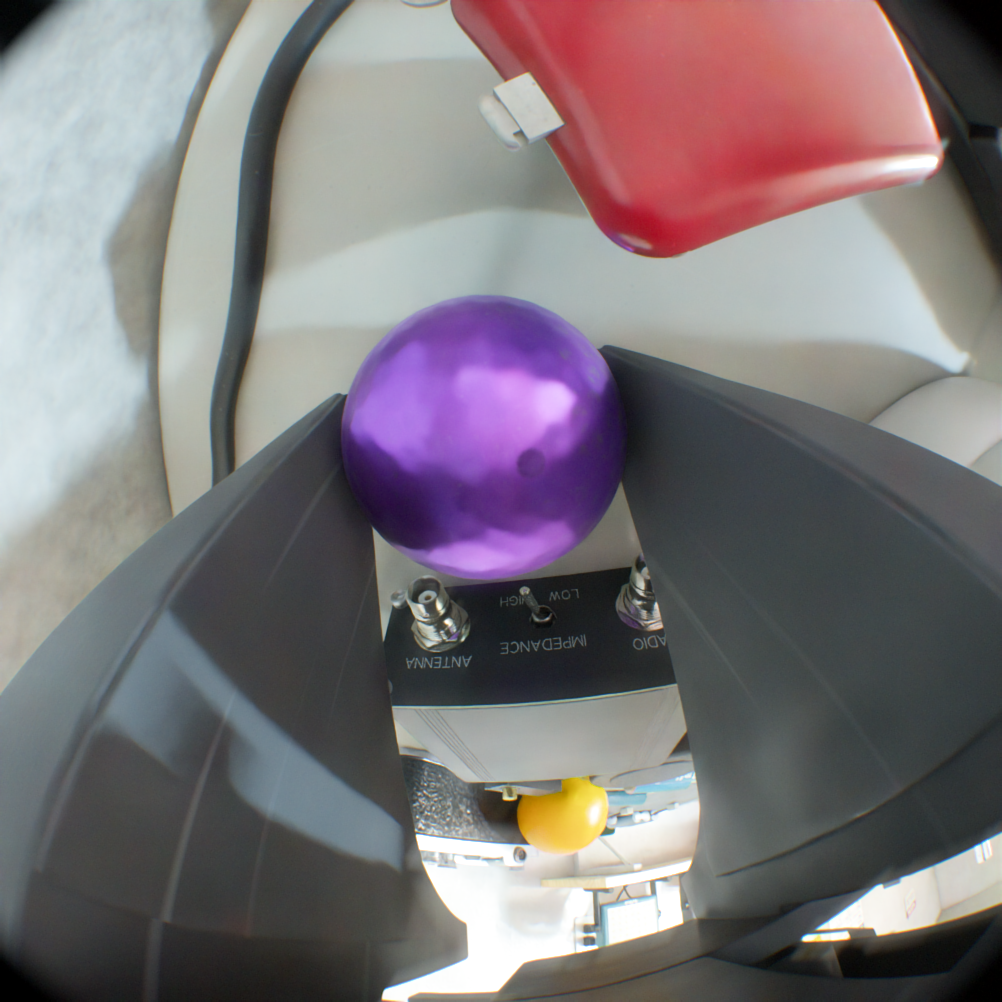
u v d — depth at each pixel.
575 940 0.584
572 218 0.056
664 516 0.052
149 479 0.091
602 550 0.104
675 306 0.064
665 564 0.054
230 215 0.051
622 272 0.061
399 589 0.116
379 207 0.054
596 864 0.785
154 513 0.099
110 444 0.068
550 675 0.086
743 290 0.061
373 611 0.057
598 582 0.105
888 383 0.068
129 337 0.061
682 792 0.368
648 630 0.089
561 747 0.103
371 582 0.059
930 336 0.057
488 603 0.106
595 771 0.126
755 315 0.064
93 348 0.051
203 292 0.060
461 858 0.198
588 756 0.111
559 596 0.104
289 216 0.053
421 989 0.395
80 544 0.063
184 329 0.064
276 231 0.055
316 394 0.077
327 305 0.065
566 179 0.051
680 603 0.051
